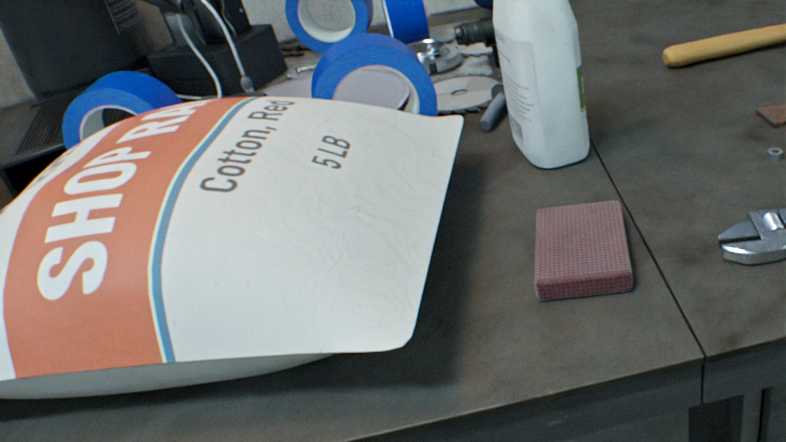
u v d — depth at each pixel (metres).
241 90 0.849
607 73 0.811
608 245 0.492
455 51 0.869
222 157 0.425
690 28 0.925
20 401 0.430
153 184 0.397
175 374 0.392
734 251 0.487
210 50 0.818
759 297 0.462
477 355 0.437
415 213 0.466
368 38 0.617
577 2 1.072
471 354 0.438
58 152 0.779
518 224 0.558
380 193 0.459
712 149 0.636
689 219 0.545
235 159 0.426
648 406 0.442
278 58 0.897
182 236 0.378
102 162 0.417
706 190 0.578
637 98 0.744
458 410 0.401
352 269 0.396
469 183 0.620
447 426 0.407
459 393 0.412
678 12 0.989
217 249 0.377
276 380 0.432
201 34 0.840
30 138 0.697
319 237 0.399
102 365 0.375
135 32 0.867
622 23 0.965
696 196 0.572
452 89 0.795
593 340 0.441
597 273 0.467
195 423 0.405
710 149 0.637
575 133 0.612
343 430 0.394
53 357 0.372
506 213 0.573
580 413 0.430
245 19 0.861
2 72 0.950
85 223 0.381
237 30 0.853
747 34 0.818
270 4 1.018
